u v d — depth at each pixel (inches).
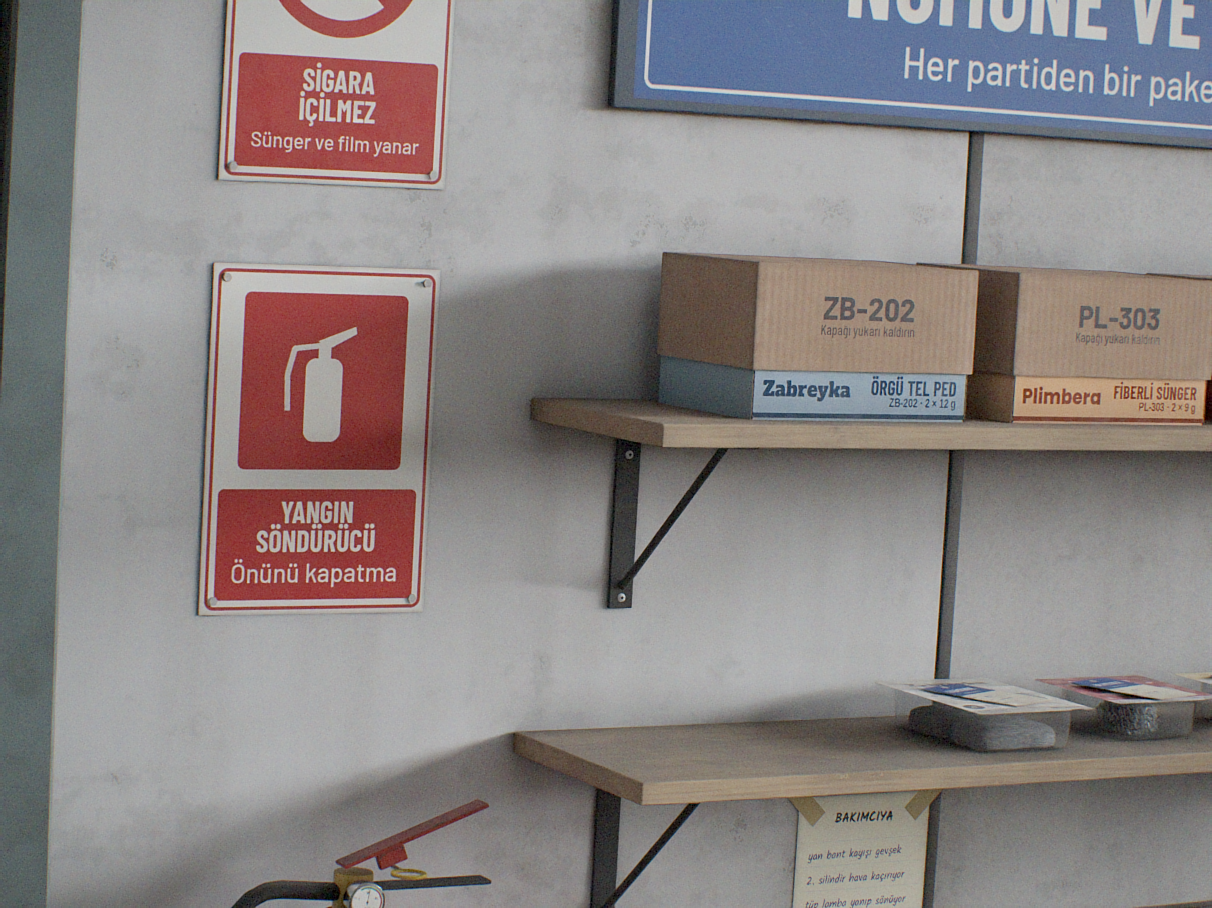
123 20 104.31
